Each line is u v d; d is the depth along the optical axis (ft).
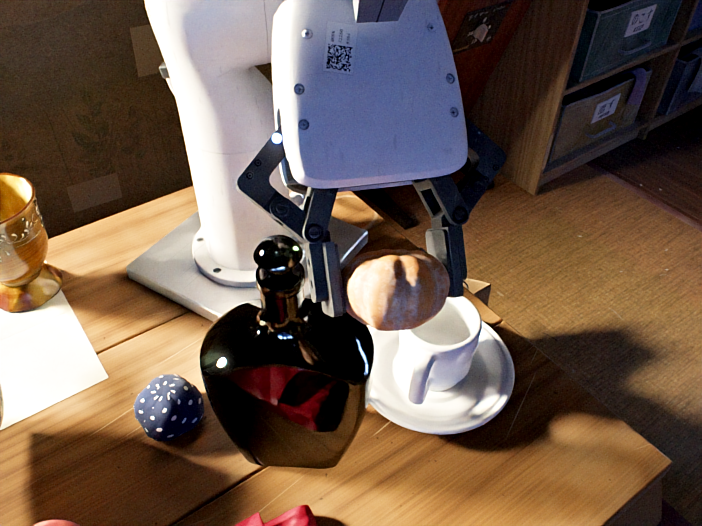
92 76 4.796
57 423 1.822
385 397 1.831
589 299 5.385
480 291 4.000
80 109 4.887
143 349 2.023
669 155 7.005
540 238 5.958
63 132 4.911
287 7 1.049
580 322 5.191
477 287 4.102
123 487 1.682
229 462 1.738
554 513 1.642
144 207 2.555
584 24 5.478
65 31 4.498
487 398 1.835
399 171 1.087
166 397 1.736
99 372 1.953
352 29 1.044
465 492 1.681
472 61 5.411
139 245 2.386
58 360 1.985
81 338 2.051
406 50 1.070
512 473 1.722
